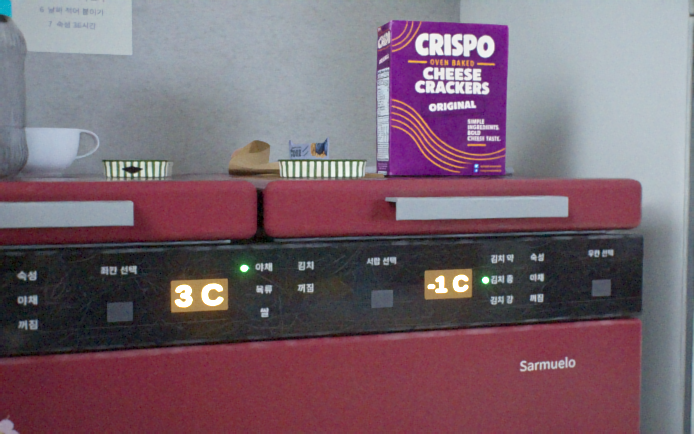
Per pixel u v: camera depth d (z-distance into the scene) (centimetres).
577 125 132.0
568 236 100.4
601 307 102.0
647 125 116.7
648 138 116.5
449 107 111.6
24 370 82.7
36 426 83.3
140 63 155.6
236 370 89.0
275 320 90.0
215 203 87.4
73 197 83.2
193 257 87.0
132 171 102.6
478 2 161.4
